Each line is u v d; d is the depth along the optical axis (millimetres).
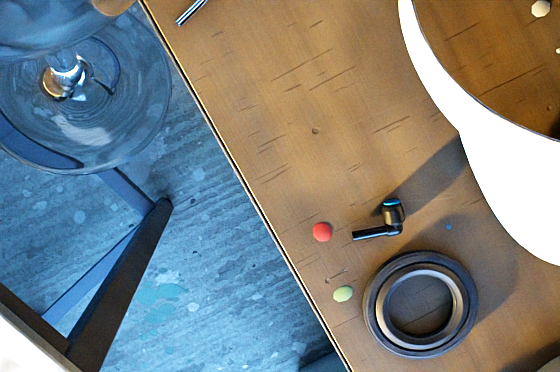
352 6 385
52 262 1294
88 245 1295
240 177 396
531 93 402
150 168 1283
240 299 1339
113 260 1167
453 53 394
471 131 354
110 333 617
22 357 502
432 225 410
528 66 400
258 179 396
